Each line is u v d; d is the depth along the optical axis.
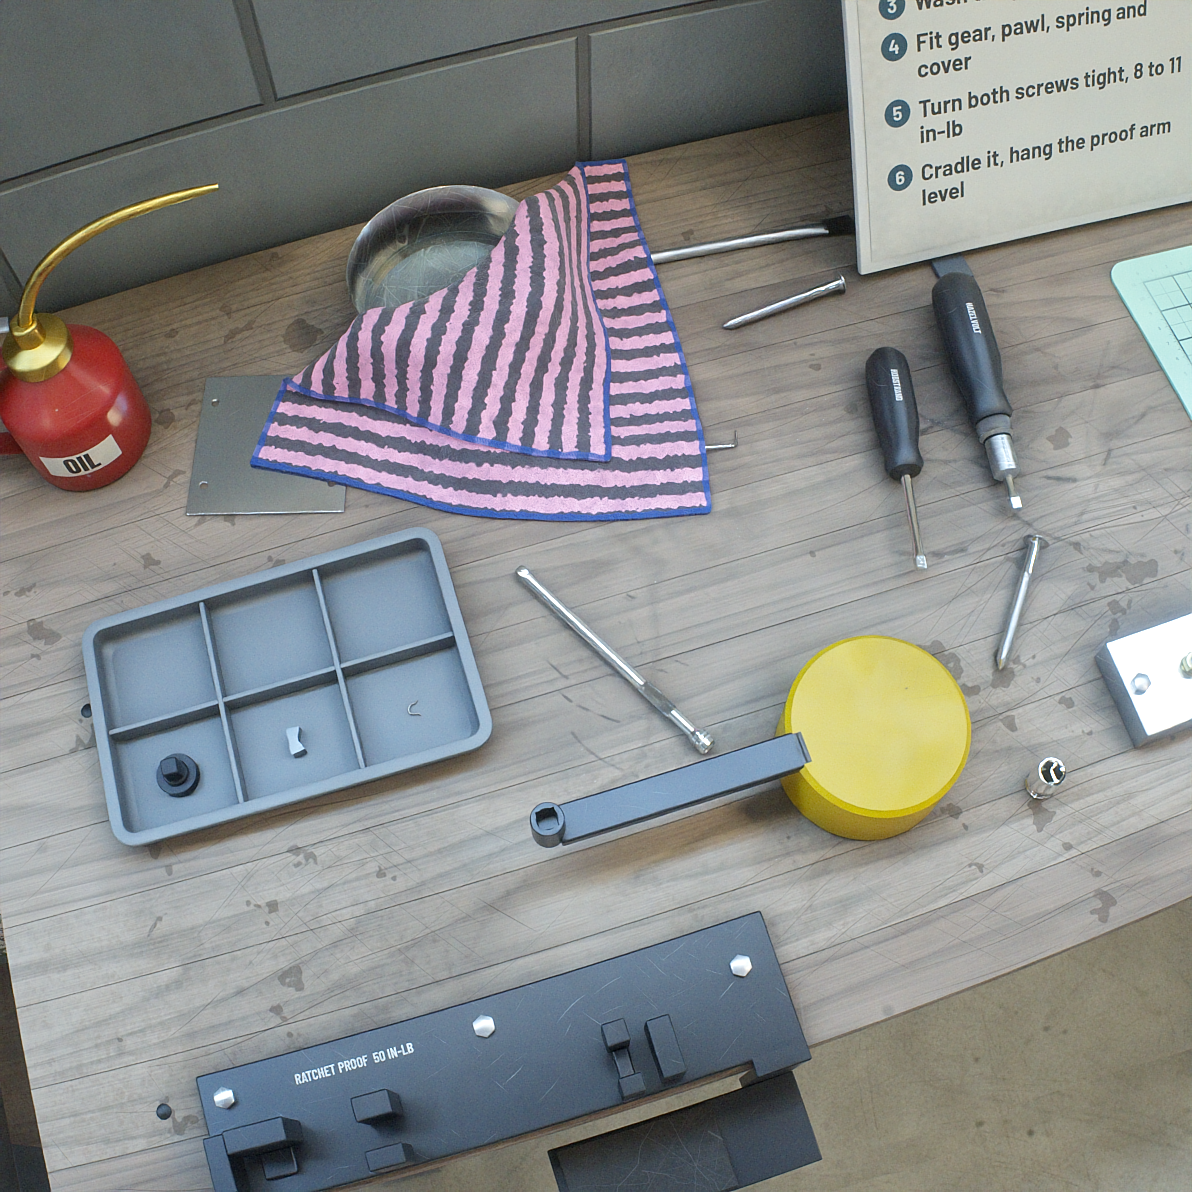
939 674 0.685
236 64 0.738
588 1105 0.635
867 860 0.696
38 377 0.717
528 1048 0.647
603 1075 0.641
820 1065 1.494
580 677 0.742
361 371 0.790
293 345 0.840
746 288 0.854
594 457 0.782
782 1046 0.646
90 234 0.657
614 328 0.836
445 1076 0.642
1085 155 0.835
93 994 0.668
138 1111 0.642
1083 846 0.696
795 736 0.672
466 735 0.724
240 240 0.873
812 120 0.919
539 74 0.823
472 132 0.852
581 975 0.663
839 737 0.671
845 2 0.736
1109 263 0.865
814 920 0.683
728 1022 0.652
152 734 0.726
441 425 0.783
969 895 0.686
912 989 0.666
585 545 0.777
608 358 0.818
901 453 0.772
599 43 0.814
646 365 0.826
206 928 0.683
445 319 0.771
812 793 0.669
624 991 0.659
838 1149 1.452
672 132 0.910
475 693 0.715
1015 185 0.836
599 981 0.662
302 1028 0.661
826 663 0.688
